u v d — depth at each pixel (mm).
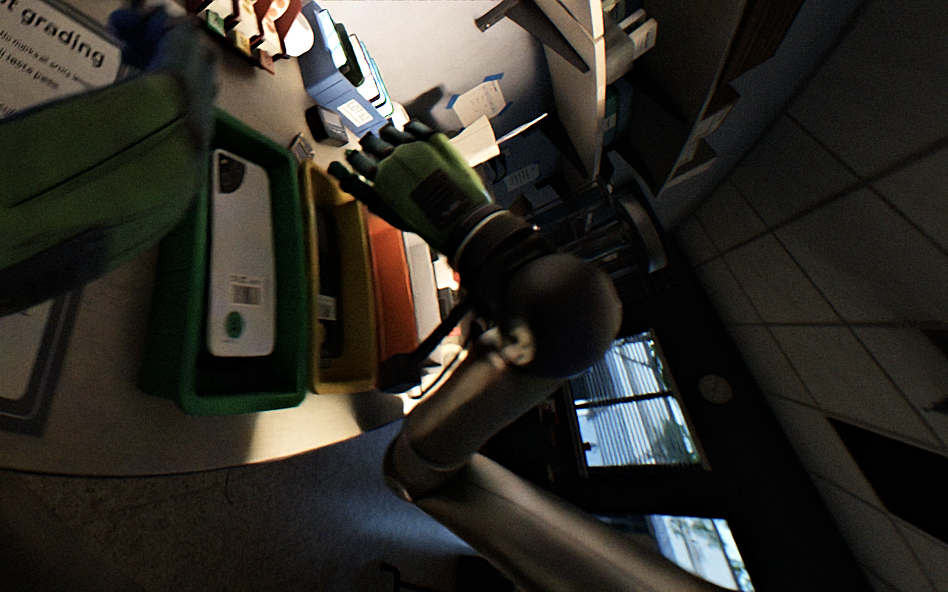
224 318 189
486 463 104
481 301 118
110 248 92
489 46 599
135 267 212
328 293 257
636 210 208
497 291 112
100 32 317
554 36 389
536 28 431
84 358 163
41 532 158
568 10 317
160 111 89
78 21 310
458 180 188
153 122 89
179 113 93
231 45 425
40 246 78
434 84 723
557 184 794
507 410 80
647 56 349
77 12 316
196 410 131
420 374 124
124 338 180
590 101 341
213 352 172
